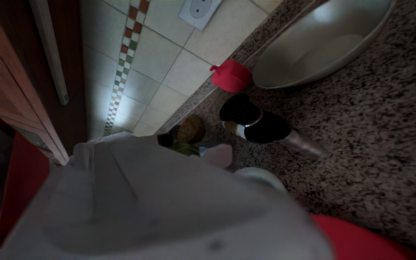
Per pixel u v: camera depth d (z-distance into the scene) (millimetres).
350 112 175
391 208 130
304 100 226
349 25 199
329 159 177
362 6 180
